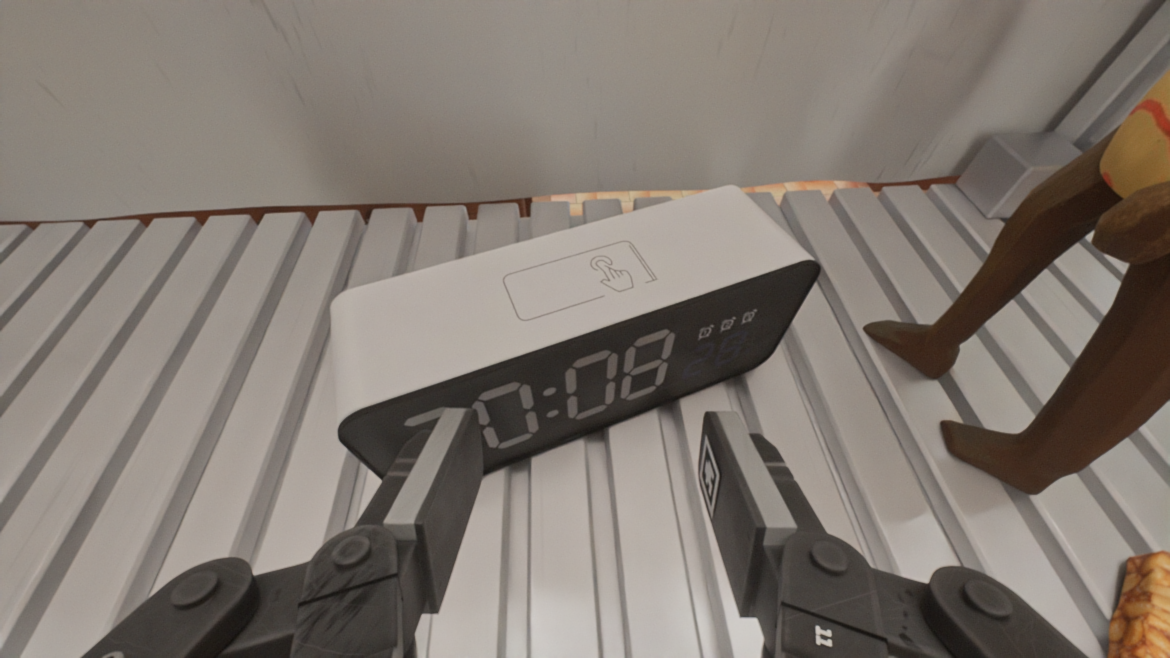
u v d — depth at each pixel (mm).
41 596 161
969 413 204
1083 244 270
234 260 264
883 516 173
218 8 200
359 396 124
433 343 135
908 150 281
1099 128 257
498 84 232
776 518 76
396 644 56
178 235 267
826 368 213
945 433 191
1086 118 256
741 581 82
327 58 218
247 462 185
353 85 228
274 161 260
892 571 164
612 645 158
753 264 155
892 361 215
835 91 253
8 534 169
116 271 250
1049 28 233
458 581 160
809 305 236
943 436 192
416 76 225
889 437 192
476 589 158
